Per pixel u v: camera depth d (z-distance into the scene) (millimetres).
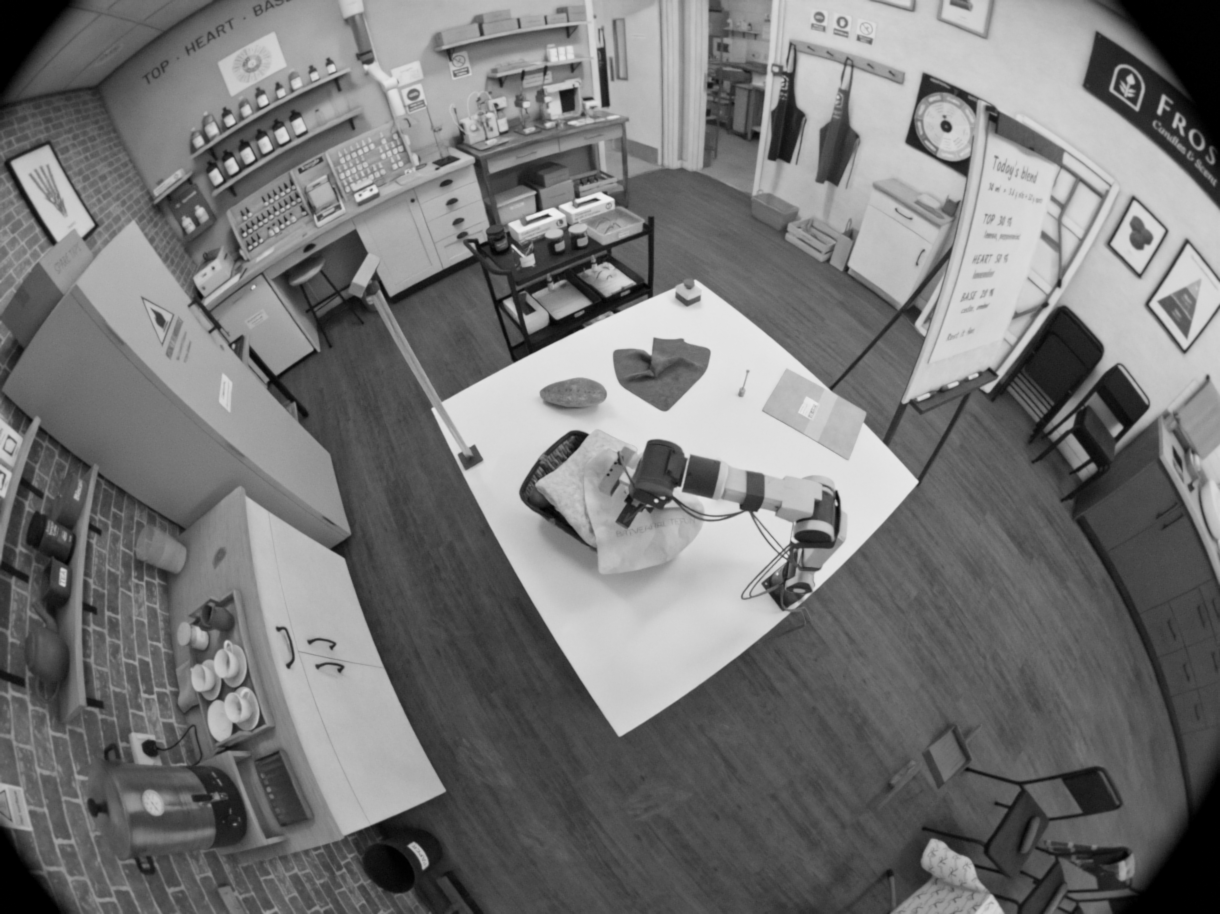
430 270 2861
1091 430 1258
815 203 2842
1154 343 803
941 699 1279
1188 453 667
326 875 756
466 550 1878
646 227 1661
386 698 1364
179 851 301
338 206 2076
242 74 1215
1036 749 967
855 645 1493
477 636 1672
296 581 1256
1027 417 1963
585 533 892
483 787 1333
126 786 274
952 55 1032
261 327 2287
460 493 2033
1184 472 668
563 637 892
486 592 1771
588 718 1473
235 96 1307
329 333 2862
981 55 868
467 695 1541
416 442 2216
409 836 1109
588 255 1568
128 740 456
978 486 1775
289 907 515
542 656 1616
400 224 2443
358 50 1539
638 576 952
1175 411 753
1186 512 621
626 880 1091
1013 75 788
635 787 1310
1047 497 1655
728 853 1113
